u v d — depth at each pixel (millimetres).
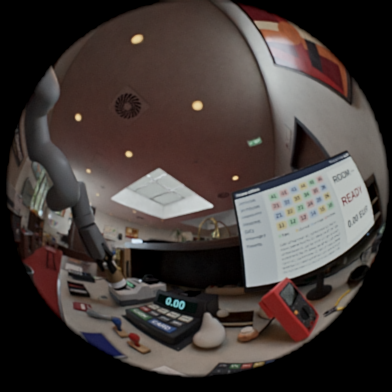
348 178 152
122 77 833
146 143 1928
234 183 3350
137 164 2380
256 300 289
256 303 264
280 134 1504
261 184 338
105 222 5213
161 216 5988
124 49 460
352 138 192
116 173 2553
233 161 2519
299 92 519
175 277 681
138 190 4981
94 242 220
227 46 613
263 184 334
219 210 5395
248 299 320
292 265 192
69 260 459
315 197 224
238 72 942
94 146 1706
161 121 1590
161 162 2411
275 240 251
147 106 1318
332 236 149
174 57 758
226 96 1283
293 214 250
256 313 194
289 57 269
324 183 215
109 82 819
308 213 223
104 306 168
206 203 5088
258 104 1342
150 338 90
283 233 246
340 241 122
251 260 260
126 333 74
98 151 1844
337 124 292
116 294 255
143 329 121
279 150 1879
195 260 678
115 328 75
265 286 203
